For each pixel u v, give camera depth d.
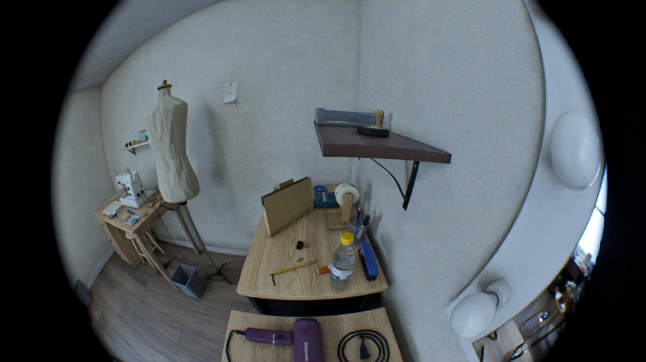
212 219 1.173
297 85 0.841
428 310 0.273
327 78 0.840
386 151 0.250
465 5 0.088
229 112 0.849
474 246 0.196
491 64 0.117
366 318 0.368
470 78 0.176
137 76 0.472
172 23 0.372
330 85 0.861
